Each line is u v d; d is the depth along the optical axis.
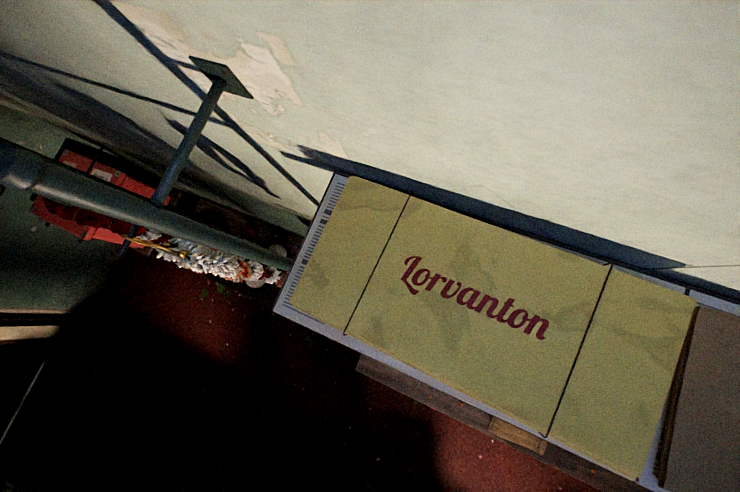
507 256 0.375
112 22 0.333
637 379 0.326
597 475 1.121
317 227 0.478
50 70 0.617
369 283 0.397
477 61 0.196
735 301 0.364
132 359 2.431
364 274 0.401
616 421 0.321
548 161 0.264
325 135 0.394
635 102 0.179
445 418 1.963
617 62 0.162
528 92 0.203
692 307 0.331
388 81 0.247
